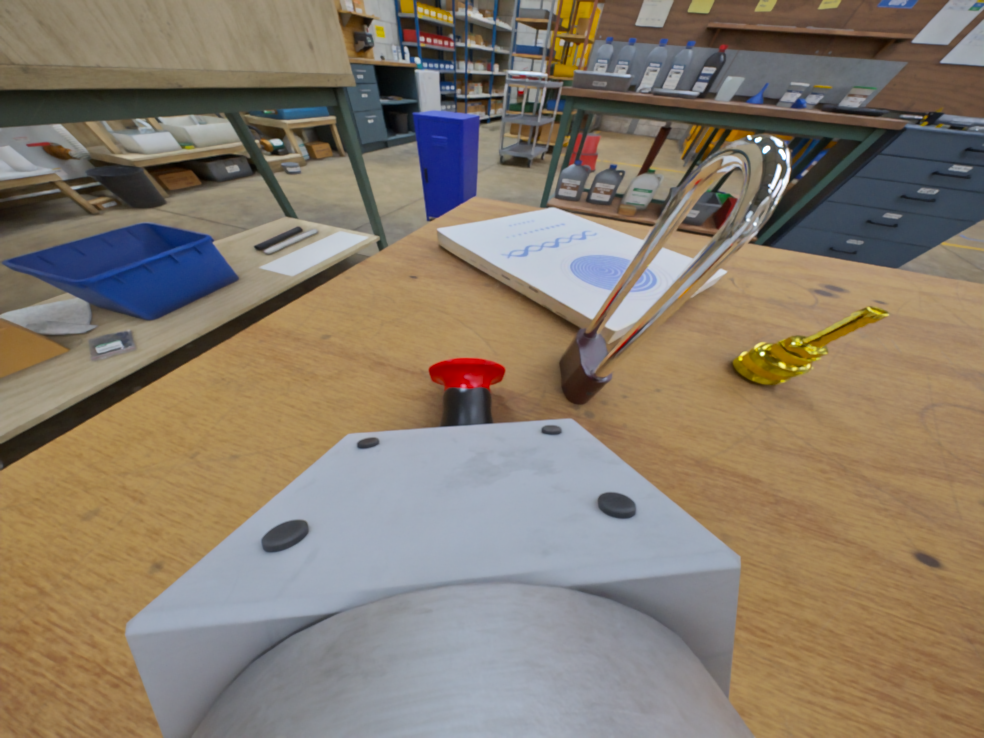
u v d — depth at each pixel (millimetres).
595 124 5940
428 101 4083
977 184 1377
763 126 1436
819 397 189
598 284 238
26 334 767
